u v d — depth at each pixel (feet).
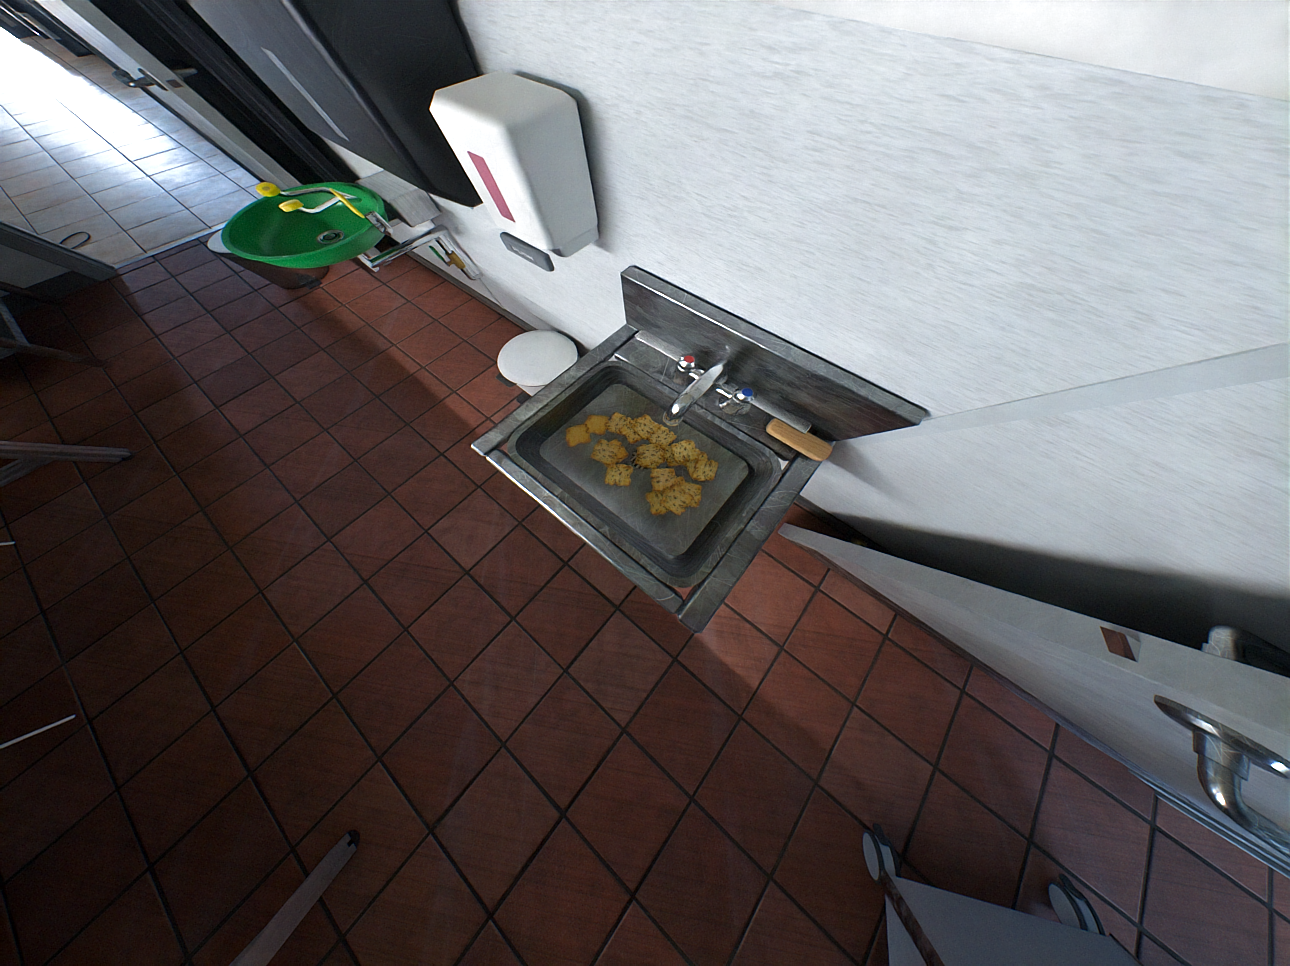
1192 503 1.014
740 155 0.953
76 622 3.473
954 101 0.624
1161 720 1.273
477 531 3.930
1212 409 0.784
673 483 2.098
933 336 1.069
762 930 2.533
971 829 2.791
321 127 1.563
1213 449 0.855
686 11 0.752
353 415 4.673
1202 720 0.991
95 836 2.750
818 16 0.637
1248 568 1.087
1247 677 0.902
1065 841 2.762
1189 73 0.463
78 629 3.444
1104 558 1.491
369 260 3.068
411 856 2.710
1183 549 1.182
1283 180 0.495
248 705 3.156
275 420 4.630
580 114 1.174
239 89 3.118
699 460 2.135
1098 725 2.072
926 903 2.358
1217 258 0.593
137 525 3.943
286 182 4.453
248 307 5.679
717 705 3.171
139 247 6.440
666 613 3.534
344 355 5.189
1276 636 1.263
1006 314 0.882
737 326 1.580
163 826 2.777
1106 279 0.705
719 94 0.854
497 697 3.194
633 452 2.266
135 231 6.682
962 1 0.523
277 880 2.640
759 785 2.911
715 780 2.925
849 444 2.031
